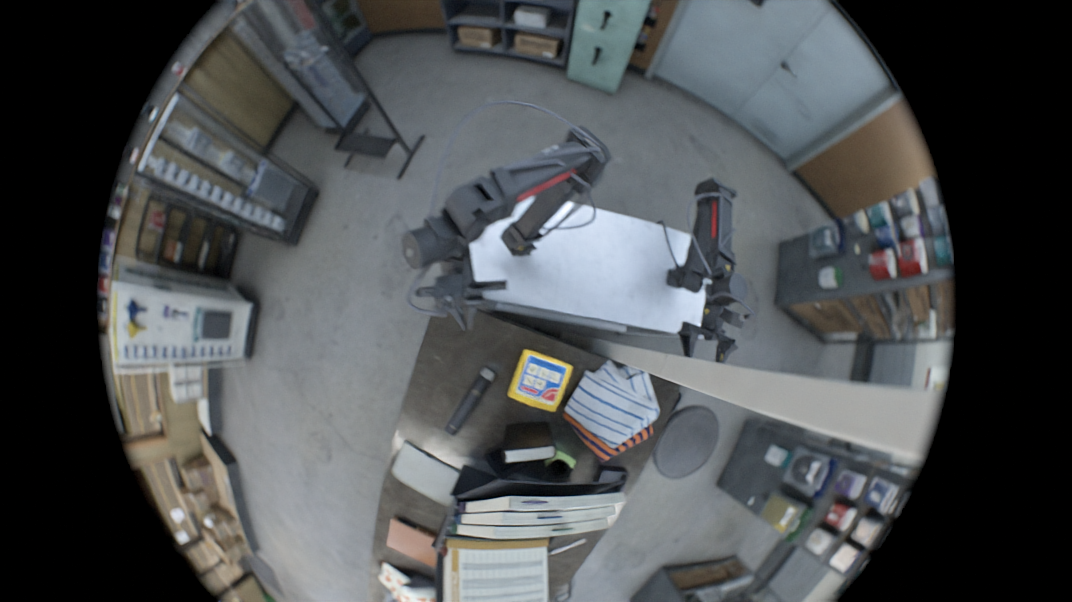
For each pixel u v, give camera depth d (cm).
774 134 167.4
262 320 169.1
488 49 179.9
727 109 181.6
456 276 42.9
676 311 81.4
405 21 174.2
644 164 181.8
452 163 180.2
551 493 51.1
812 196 185.9
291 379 165.6
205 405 134.1
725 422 166.2
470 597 39.3
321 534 151.4
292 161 181.9
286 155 182.8
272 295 171.1
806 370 169.3
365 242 175.0
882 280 58.1
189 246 114.8
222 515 100.7
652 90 189.6
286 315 169.9
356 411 165.1
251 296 170.7
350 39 165.5
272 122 167.0
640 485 162.3
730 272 55.0
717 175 182.7
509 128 183.0
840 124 85.7
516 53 179.3
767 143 184.9
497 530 37.7
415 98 186.2
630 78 190.4
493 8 150.9
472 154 180.8
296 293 171.5
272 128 171.8
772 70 103.7
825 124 103.6
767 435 134.7
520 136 182.4
